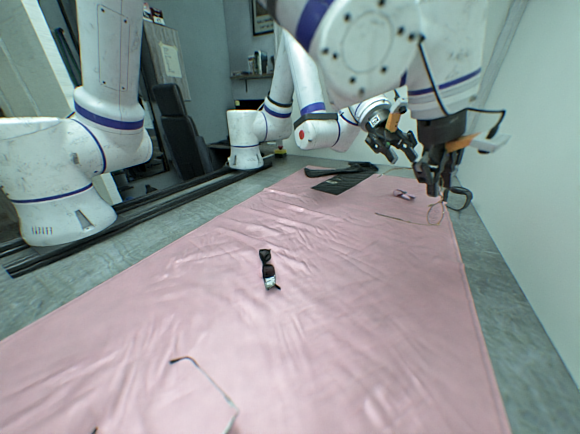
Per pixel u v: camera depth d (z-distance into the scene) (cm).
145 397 27.3
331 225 65.9
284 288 43.3
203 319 37.2
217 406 26.4
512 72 75.6
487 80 93.6
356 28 20.7
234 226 65.8
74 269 49.1
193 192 84.1
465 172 96.9
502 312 38.0
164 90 136.0
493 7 86.2
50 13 120.6
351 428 24.5
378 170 120.2
